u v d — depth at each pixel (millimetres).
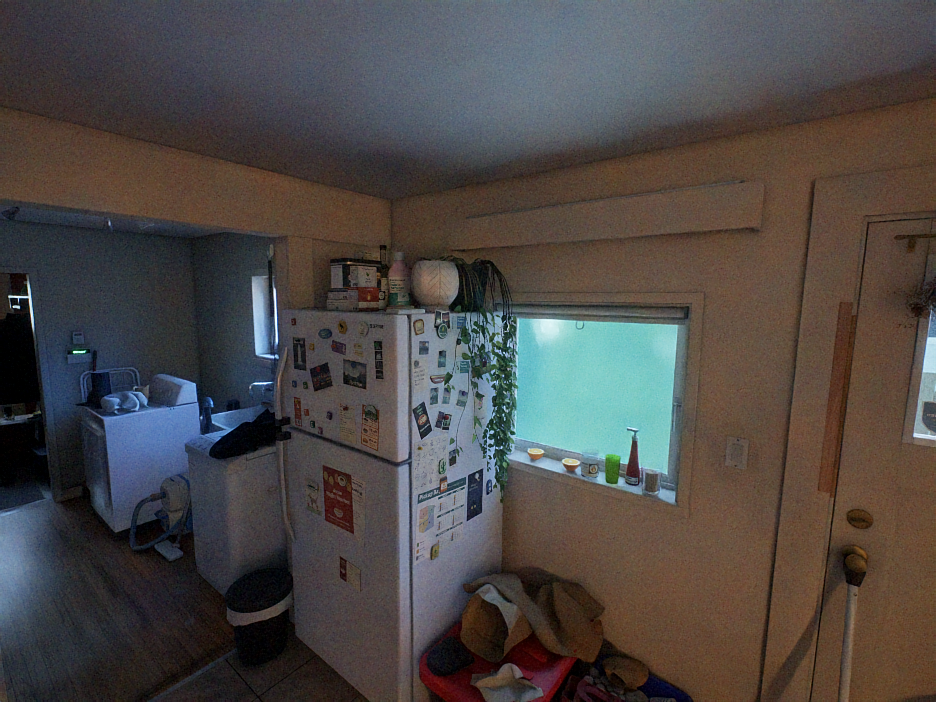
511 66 1070
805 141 1384
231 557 2374
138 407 3273
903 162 1254
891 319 1301
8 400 4094
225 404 4242
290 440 2007
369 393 1619
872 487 1363
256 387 3815
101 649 2192
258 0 841
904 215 1263
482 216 2120
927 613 1321
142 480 3214
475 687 1597
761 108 1286
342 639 1890
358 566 1765
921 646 1336
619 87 1169
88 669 2074
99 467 3100
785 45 969
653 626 1831
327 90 1205
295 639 2270
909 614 1346
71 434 3777
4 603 2509
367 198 2430
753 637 1604
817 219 1371
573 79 1129
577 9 857
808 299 1403
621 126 1431
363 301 1768
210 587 2666
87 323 3798
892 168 1269
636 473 1869
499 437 1954
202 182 1776
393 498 1590
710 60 1033
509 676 1606
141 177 1615
